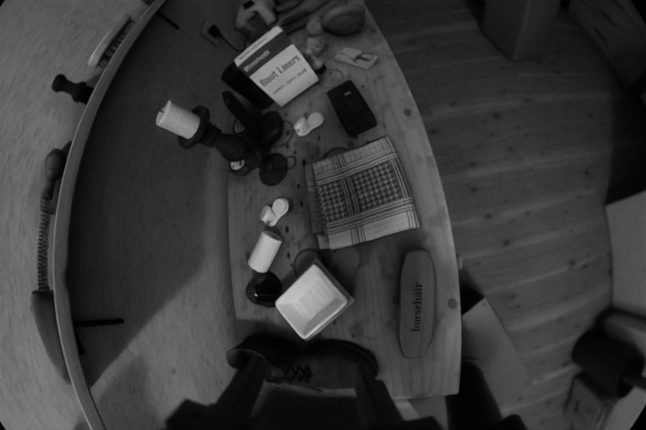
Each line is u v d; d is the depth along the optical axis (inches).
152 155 14.54
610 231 18.47
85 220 8.94
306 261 16.67
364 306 14.32
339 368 12.56
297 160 18.46
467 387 16.95
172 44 15.88
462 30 39.37
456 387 10.31
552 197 27.93
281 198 18.29
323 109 18.25
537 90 29.94
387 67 16.28
